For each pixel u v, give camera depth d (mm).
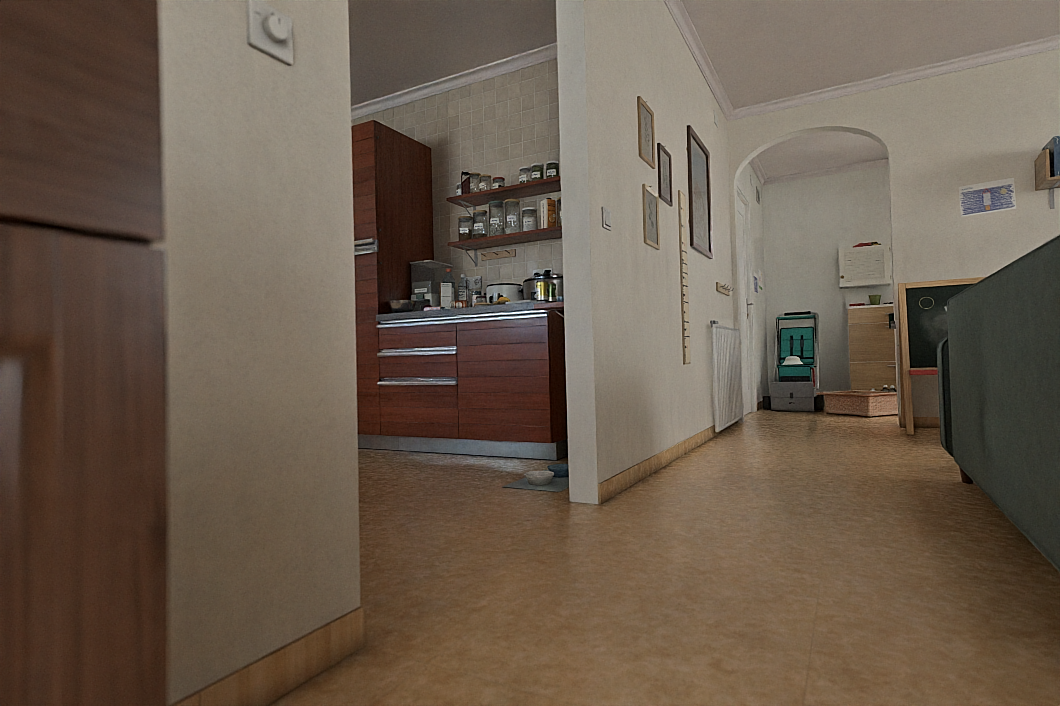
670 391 3105
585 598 1323
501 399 3268
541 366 3150
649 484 2508
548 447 3193
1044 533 1199
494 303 3312
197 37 888
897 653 1056
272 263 985
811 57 4013
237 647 910
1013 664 1015
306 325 1042
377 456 3491
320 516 1056
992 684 956
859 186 6281
